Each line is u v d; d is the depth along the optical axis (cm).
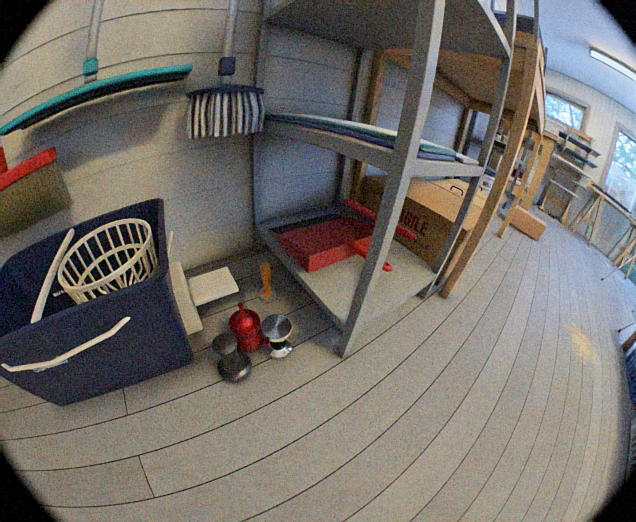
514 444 25.7
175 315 28.9
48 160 16.2
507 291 68.6
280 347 42.8
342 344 42.3
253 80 41.1
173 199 46.7
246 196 59.5
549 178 229.4
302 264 51.1
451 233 48.8
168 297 25.9
